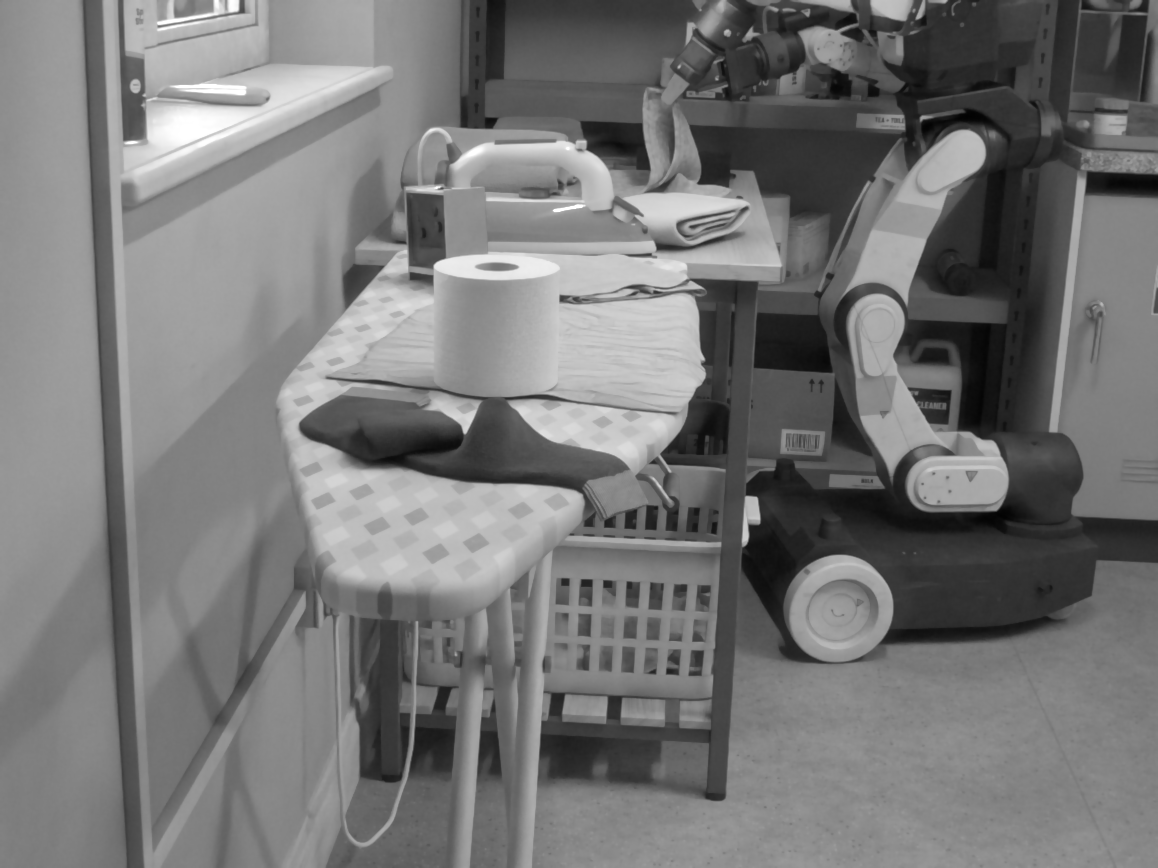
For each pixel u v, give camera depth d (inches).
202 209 65.52
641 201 98.95
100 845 56.56
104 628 56.06
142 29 61.50
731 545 98.34
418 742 109.36
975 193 157.45
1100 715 116.22
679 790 104.28
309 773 91.71
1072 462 131.01
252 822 78.72
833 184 158.01
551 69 156.53
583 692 104.53
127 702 57.82
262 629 79.07
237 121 70.78
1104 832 100.66
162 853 61.79
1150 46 146.23
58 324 50.46
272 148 76.52
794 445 150.98
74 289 51.69
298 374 59.17
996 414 162.55
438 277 56.59
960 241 158.81
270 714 81.54
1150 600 137.28
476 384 56.55
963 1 117.03
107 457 55.31
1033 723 114.74
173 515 63.57
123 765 58.53
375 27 101.00
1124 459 141.61
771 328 162.27
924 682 120.69
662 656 103.39
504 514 45.59
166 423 62.11
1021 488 130.37
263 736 80.24
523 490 47.60
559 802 102.37
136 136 62.02
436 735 110.40
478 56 140.45
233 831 75.10
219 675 71.48
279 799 84.39
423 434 49.49
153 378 60.25
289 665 85.38
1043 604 128.51
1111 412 140.61
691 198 100.76
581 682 104.31
